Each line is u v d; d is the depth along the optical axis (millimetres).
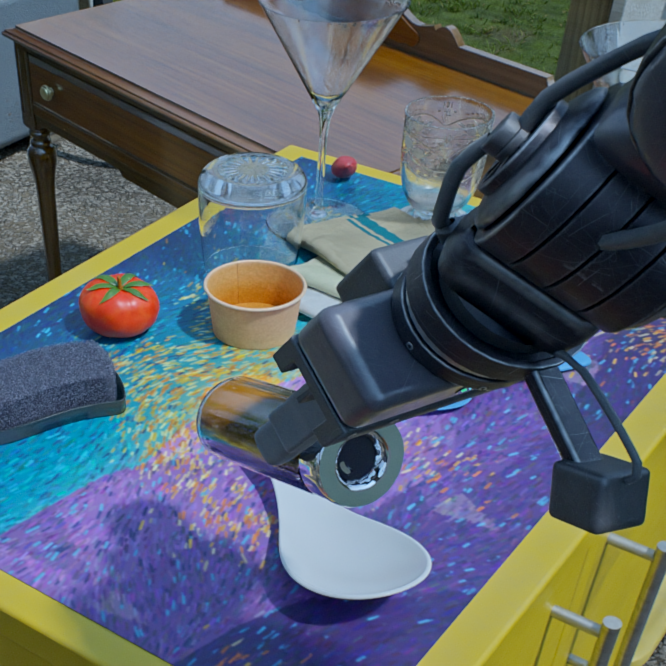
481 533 726
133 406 830
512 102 1838
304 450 548
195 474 771
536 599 690
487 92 1870
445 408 816
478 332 417
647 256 352
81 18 2143
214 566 703
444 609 675
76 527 730
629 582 1058
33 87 2137
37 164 2263
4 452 789
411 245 474
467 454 788
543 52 4031
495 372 422
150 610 674
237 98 1852
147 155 1943
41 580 693
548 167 352
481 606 679
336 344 437
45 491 757
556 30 4201
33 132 2230
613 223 351
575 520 411
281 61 1977
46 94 2080
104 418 819
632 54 340
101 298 873
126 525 732
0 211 3104
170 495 754
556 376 424
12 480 766
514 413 824
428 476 770
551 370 424
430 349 434
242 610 674
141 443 797
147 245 1018
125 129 1961
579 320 405
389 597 683
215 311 879
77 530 728
